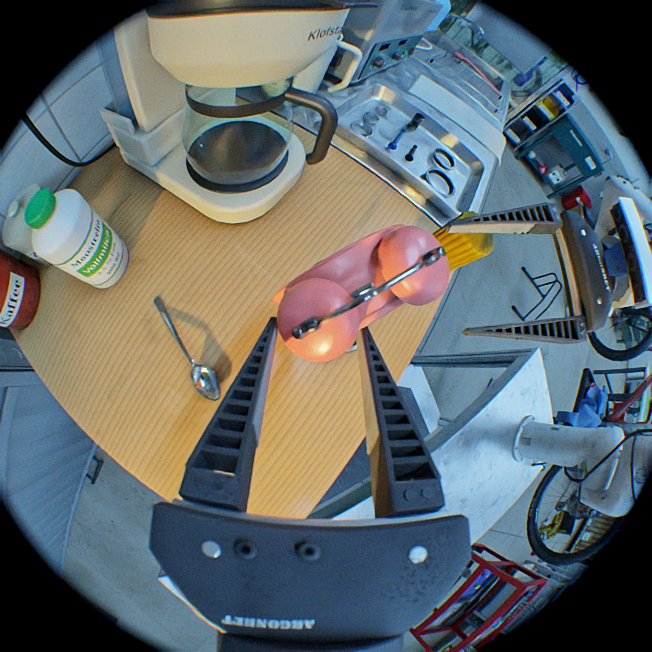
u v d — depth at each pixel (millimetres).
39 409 415
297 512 299
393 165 371
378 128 398
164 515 64
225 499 79
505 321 1559
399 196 386
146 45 98
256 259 325
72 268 190
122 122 184
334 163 367
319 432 319
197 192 277
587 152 1174
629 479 151
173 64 99
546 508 1596
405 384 1169
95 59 121
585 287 152
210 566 53
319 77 311
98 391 259
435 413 1191
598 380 1994
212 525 65
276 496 297
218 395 291
